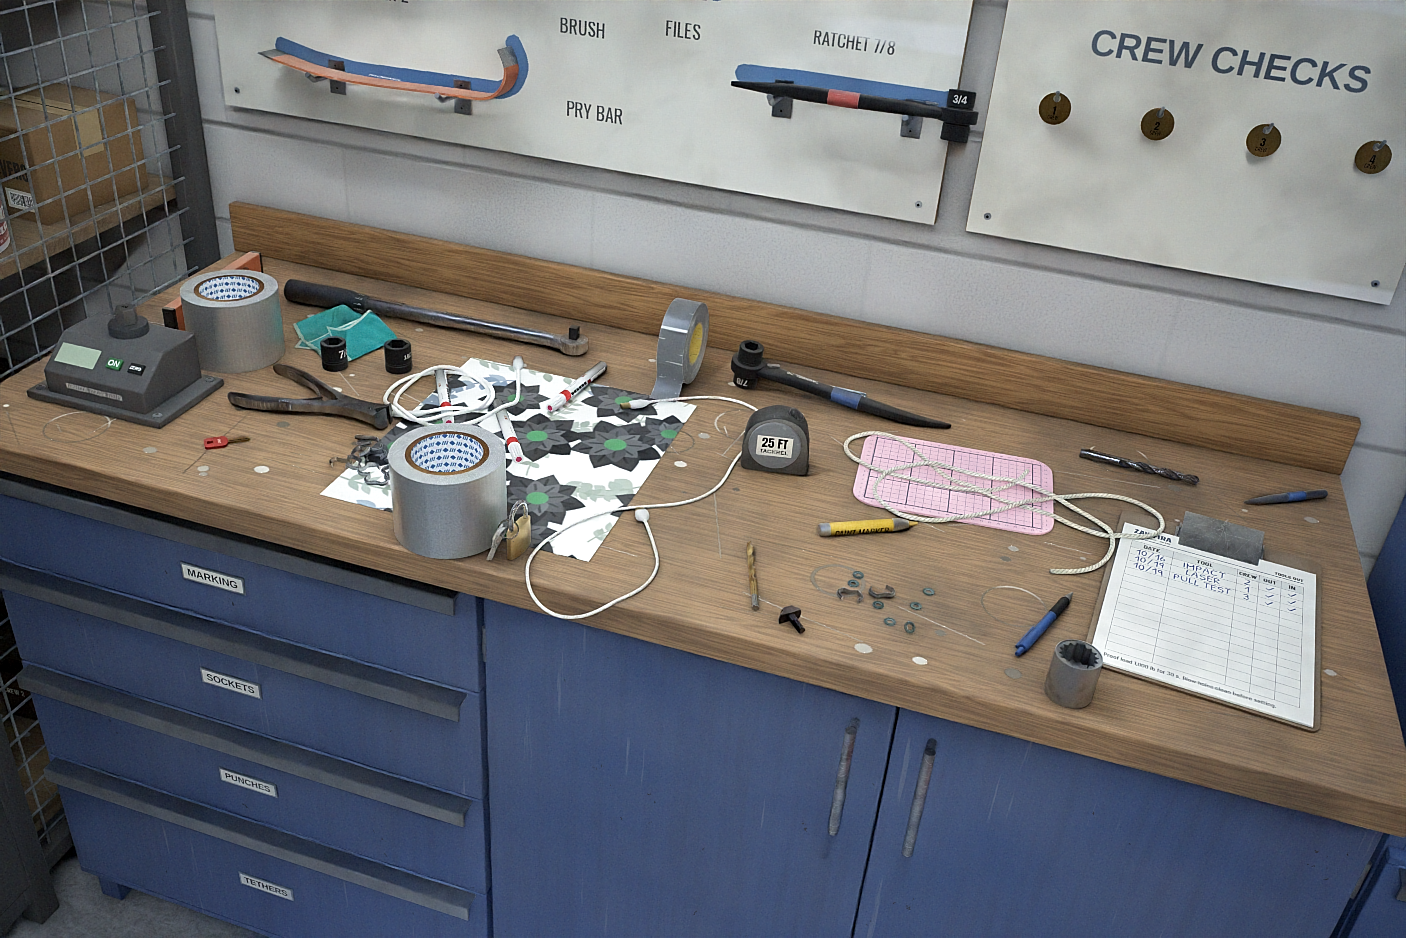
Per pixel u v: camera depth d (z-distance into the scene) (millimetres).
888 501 1494
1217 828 1247
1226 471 1617
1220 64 1435
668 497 1474
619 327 1855
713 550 1388
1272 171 1473
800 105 1609
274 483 1442
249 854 1798
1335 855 1219
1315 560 1453
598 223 1804
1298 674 1262
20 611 1685
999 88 1523
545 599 1321
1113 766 1249
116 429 1519
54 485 1519
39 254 1727
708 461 1550
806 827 1423
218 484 1432
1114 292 1622
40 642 1705
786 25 1565
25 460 1470
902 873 1412
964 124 1511
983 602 1340
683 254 1786
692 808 1465
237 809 1752
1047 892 1358
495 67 1713
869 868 1424
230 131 1921
